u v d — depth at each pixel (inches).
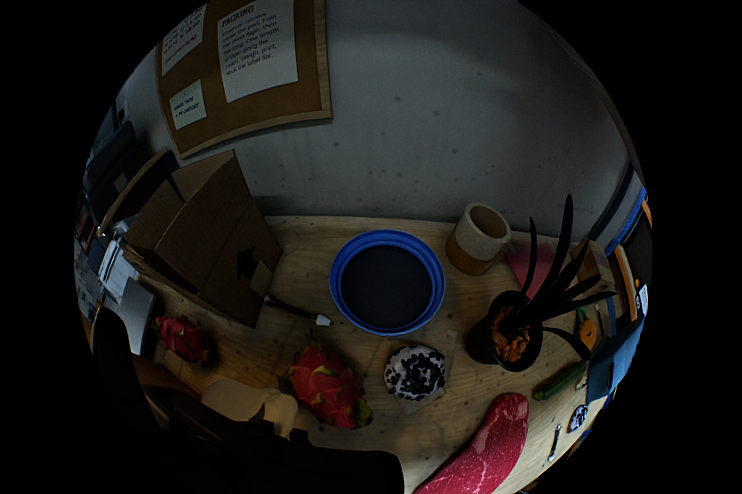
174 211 8.40
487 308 10.17
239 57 4.58
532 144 7.84
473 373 7.81
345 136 10.28
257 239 9.82
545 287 4.63
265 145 10.60
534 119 6.26
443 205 14.19
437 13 2.79
